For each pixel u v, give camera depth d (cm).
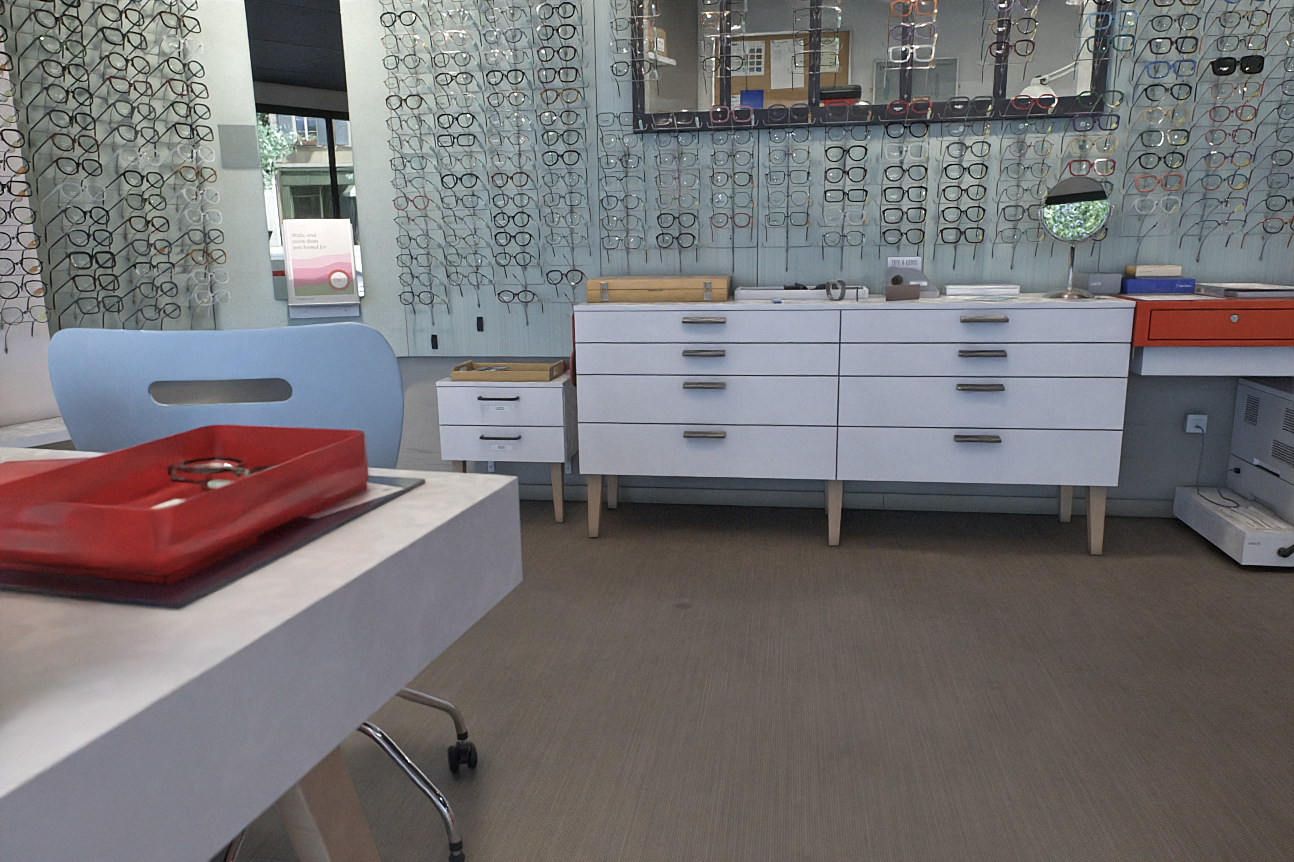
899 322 274.2
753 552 290.6
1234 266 296.1
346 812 79.3
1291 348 262.1
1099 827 155.2
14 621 56.8
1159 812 159.0
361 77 321.7
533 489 351.9
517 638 231.3
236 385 335.1
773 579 267.7
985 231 305.2
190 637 54.0
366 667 65.0
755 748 180.2
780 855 149.3
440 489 84.7
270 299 325.2
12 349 261.3
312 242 322.0
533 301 333.3
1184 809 159.7
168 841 48.0
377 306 337.8
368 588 64.8
